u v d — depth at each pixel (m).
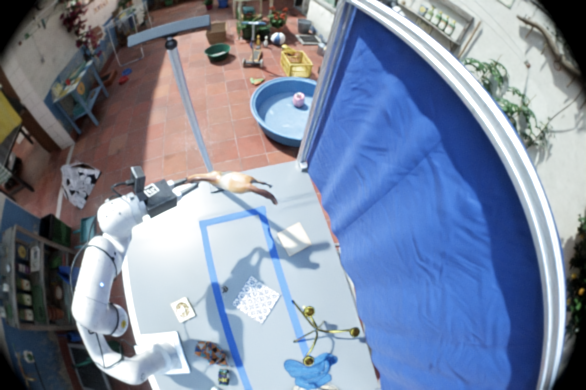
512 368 0.121
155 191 0.452
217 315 0.678
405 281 0.459
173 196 0.462
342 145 0.623
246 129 2.041
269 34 2.965
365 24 0.333
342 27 0.384
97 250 0.301
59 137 1.547
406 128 0.358
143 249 0.730
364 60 0.392
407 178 0.393
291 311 0.714
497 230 0.203
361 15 0.333
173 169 1.787
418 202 0.376
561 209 0.756
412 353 0.415
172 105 2.104
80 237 1.356
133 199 0.395
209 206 0.836
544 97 0.694
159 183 0.472
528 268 0.147
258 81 2.331
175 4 4.011
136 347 0.504
